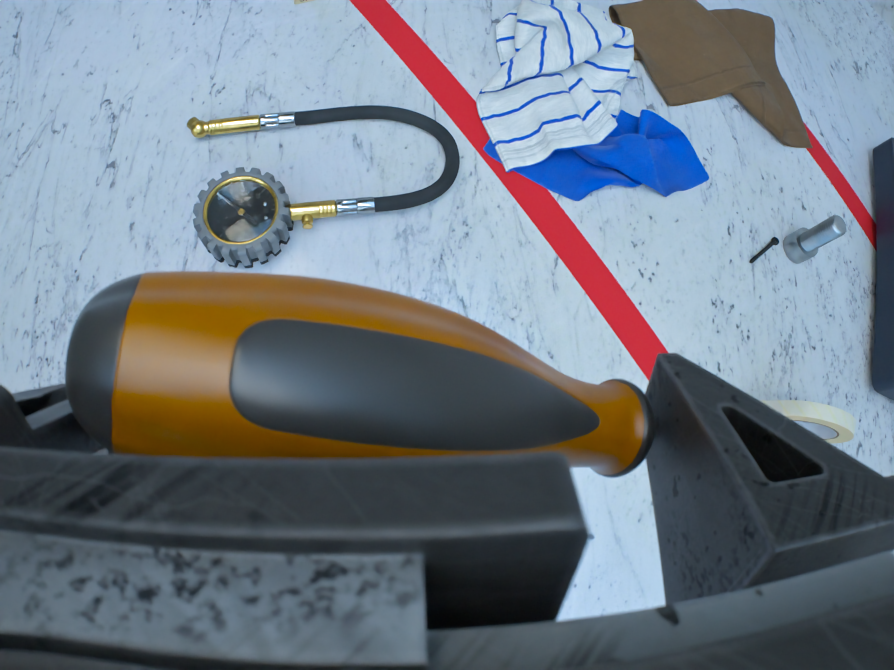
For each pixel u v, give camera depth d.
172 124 0.394
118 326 0.053
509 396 0.071
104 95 0.392
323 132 0.410
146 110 0.394
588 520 0.369
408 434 0.062
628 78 0.460
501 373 0.072
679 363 0.093
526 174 0.424
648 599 0.361
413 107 0.426
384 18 0.445
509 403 0.071
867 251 0.470
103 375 0.051
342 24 0.438
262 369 0.055
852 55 0.550
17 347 0.337
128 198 0.375
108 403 0.052
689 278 0.426
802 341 0.430
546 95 0.423
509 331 0.393
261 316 0.058
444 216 0.407
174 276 0.061
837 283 0.452
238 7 0.429
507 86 0.439
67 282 0.354
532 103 0.425
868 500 0.063
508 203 0.417
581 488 0.374
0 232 0.353
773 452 0.077
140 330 0.053
